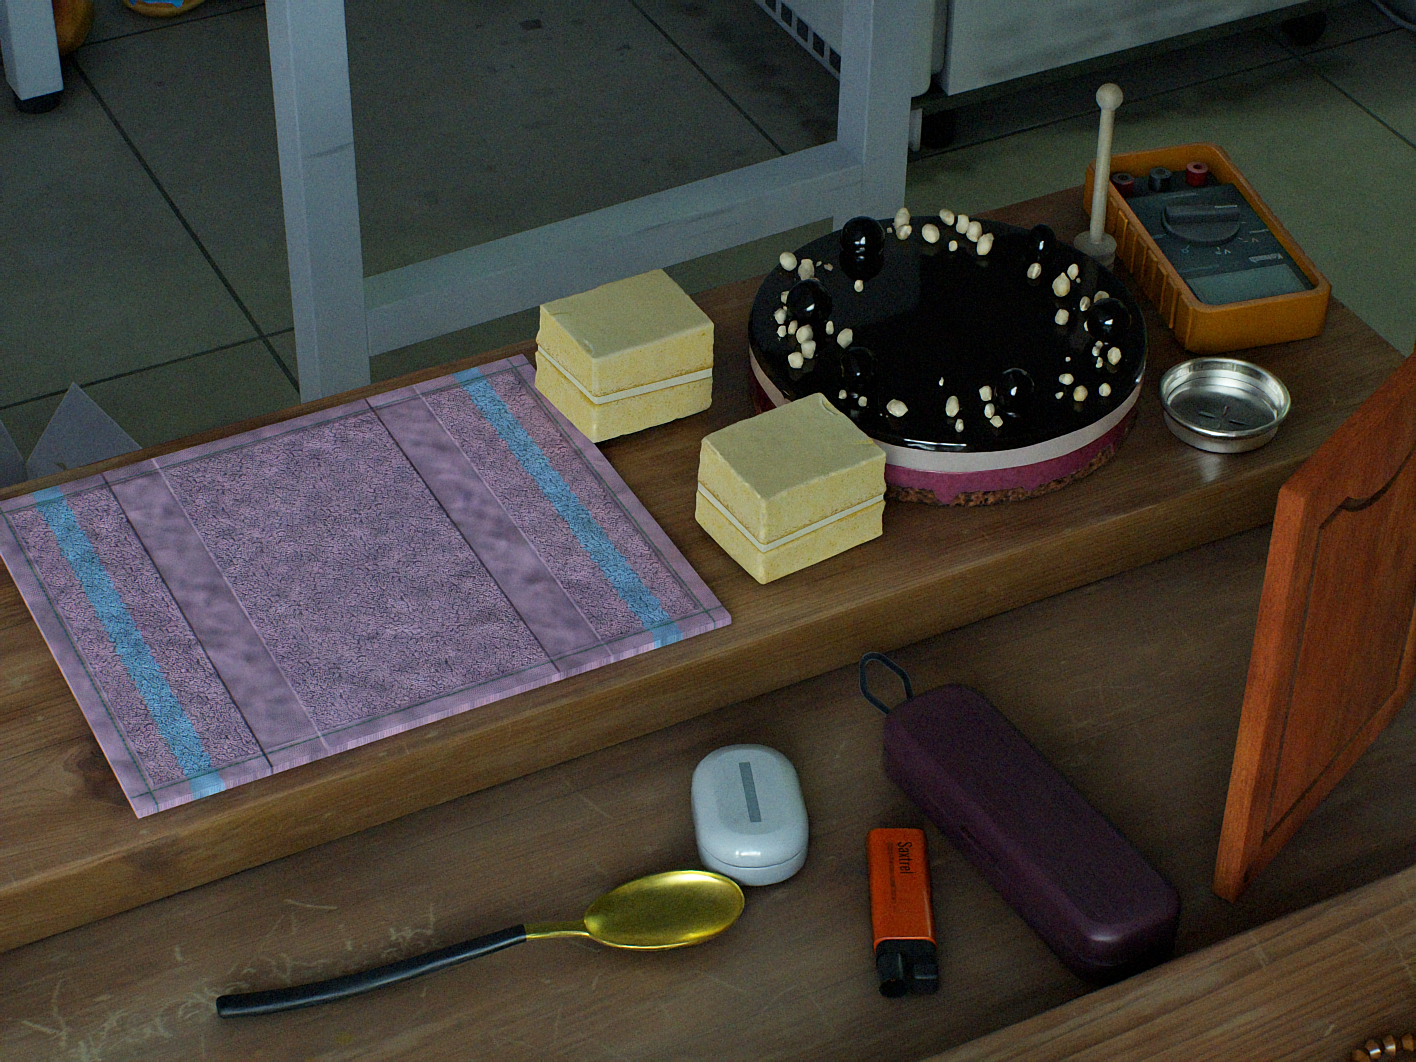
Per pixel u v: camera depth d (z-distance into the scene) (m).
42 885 1.132
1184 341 1.401
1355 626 1.161
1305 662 1.125
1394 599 1.191
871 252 1.393
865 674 1.248
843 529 1.276
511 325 2.867
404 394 1.363
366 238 2.980
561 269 2.573
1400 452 1.119
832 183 2.676
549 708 1.208
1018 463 1.299
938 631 1.292
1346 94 3.225
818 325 1.354
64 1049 1.110
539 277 2.565
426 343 2.842
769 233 2.671
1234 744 1.248
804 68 3.250
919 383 1.321
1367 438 1.079
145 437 2.722
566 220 2.603
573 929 1.146
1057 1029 1.079
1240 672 1.283
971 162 3.106
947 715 1.214
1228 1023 1.082
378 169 3.079
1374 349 1.409
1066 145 3.135
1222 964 1.104
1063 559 1.304
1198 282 1.411
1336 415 1.368
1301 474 1.058
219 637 1.231
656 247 2.613
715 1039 1.118
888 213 2.732
